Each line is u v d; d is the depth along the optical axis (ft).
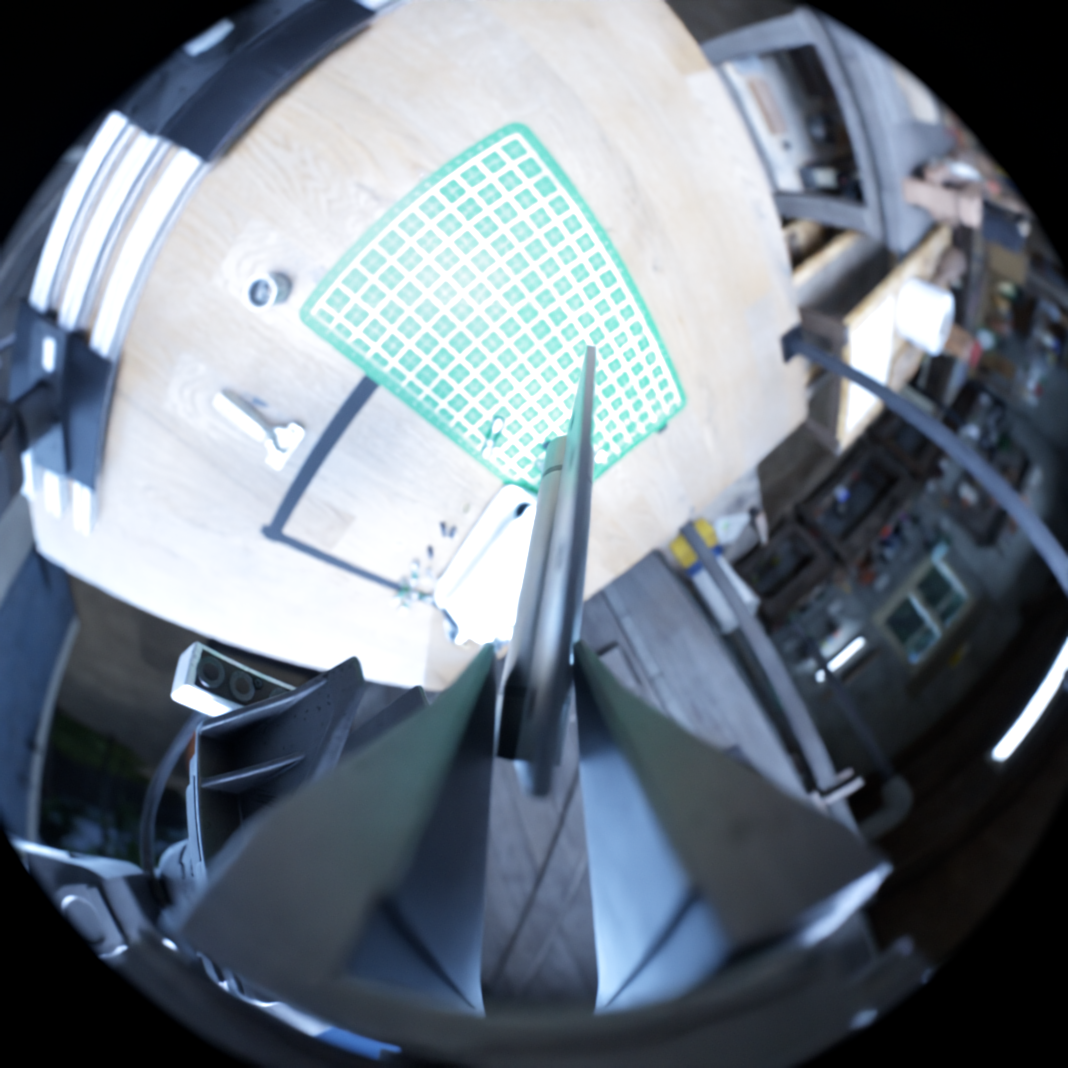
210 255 0.487
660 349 1.257
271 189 0.441
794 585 7.837
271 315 0.727
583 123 0.536
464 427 1.269
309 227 0.587
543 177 0.673
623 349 1.218
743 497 3.400
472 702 0.185
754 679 3.997
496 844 2.203
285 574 1.458
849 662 6.906
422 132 0.478
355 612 1.829
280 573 1.442
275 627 1.692
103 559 0.870
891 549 6.366
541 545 0.340
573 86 0.417
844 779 5.374
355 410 1.074
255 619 1.589
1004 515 3.608
